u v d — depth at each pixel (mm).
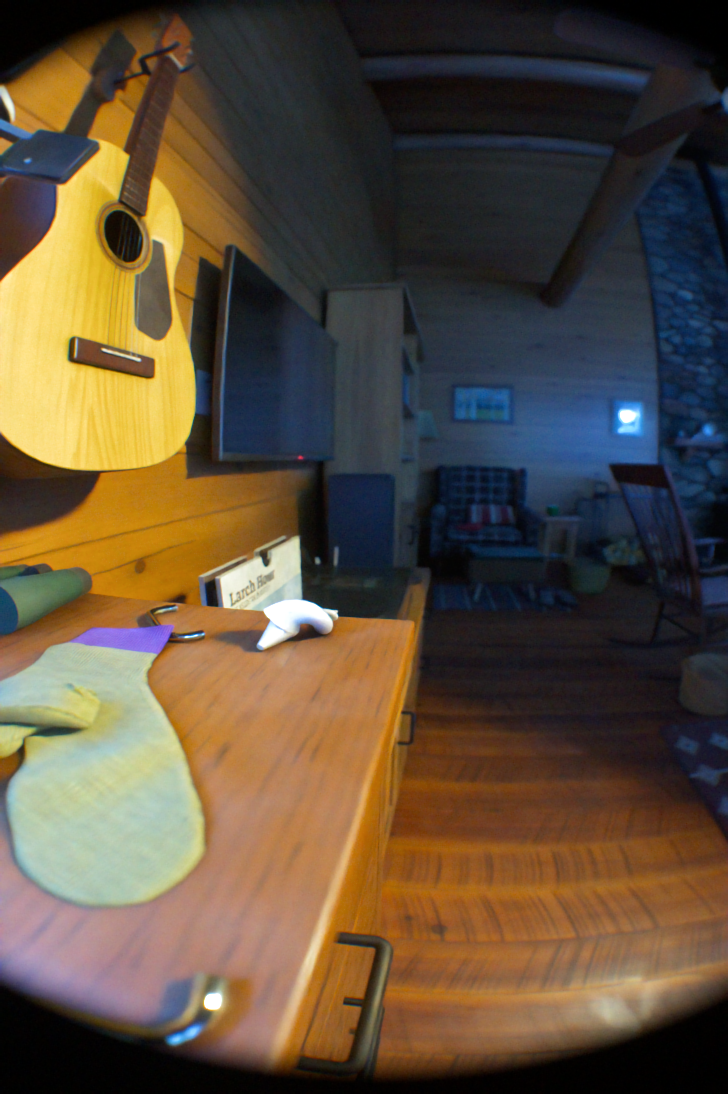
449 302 4133
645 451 4129
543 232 3835
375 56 1851
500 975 511
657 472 1656
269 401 1163
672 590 2078
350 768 187
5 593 300
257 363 1063
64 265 354
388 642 343
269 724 223
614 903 672
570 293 3550
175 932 84
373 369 1856
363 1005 125
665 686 1770
